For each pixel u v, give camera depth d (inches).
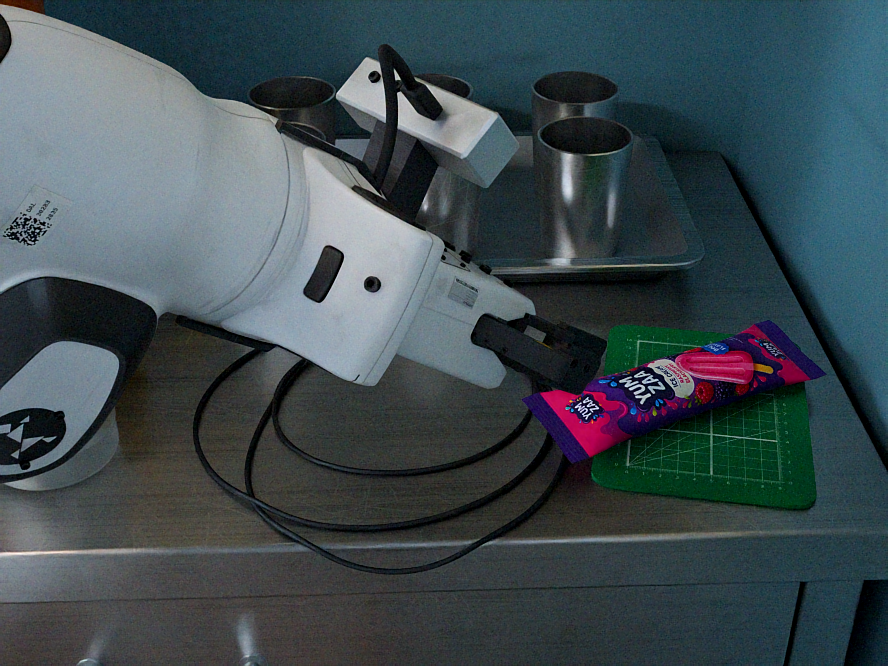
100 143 15.95
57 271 16.77
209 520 28.28
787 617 30.14
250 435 30.94
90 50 16.26
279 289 18.82
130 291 17.65
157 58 42.71
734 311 35.75
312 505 28.70
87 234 16.43
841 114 34.69
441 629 29.95
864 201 33.09
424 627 29.89
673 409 30.21
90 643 29.79
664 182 40.16
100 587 27.97
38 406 17.47
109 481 29.46
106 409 18.14
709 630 30.29
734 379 30.99
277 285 18.81
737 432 30.75
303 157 18.97
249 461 29.87
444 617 29.73
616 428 29.53
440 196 36.08
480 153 20.47
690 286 36.94
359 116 22.49
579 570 28.20
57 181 15.74
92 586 27.95
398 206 21.57
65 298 16.81
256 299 18.90
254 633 29.80
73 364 17.28
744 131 44.67
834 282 35.57
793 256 39.31
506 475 29.58
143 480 29.49
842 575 28.57
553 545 27.76
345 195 18.54
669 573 28.35
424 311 21.00
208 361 33.71
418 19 42.29
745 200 44.75
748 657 30.85
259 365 33.54
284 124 18.85
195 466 29.92
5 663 30.06
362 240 18.34
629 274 36.76
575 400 29.98
